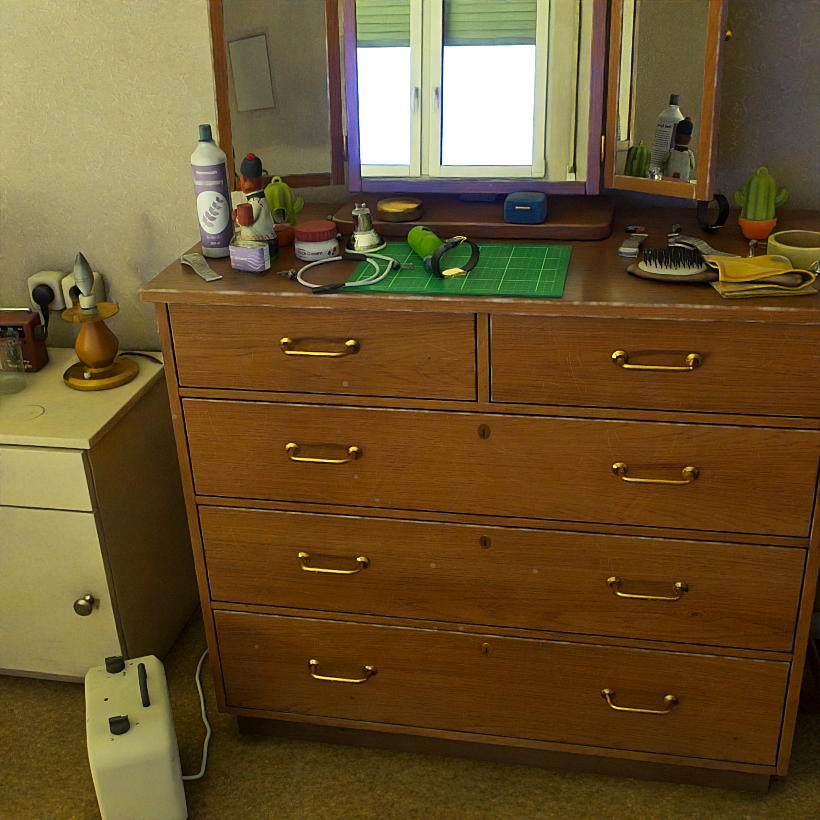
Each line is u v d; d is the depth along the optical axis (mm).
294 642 1754
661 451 1471
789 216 1687
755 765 1678
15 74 1909
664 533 1526
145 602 2015
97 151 1943
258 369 1540
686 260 1427
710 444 1451
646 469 1487
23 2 1848
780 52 1646
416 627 1694
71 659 1963
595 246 1588
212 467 1632
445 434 1526
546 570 1594
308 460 1551
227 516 1668
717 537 1512
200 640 2161
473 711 1743
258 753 1868
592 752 1732
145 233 1997
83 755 1881
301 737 1888
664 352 1406
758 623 1562
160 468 2050
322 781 1803
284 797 1774
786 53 1645
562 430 1486
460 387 1488
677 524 1516
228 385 1562
